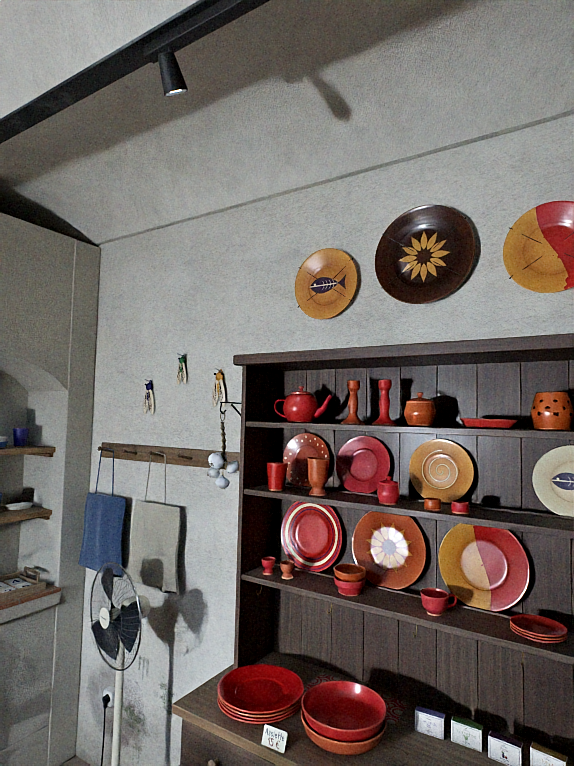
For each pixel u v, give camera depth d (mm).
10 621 2313
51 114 1542
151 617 2354
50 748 2469
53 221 2693
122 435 2555
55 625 2500
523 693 1468
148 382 2472
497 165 1617
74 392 2601
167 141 1971
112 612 1982
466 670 1555
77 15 1242
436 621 1406
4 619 2257
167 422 2380
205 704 1584
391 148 1755
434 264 1697
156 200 2326
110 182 2293
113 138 1967
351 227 1898
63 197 2476
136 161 2121
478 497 1567
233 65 1525
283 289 2054
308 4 1254
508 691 1487
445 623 1393
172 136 1939
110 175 2245
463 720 1439
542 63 1411
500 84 1487
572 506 1397
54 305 2517
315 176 1945
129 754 2375
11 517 2395
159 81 1558
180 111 1783
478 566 1537
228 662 2087
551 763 1296
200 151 1997
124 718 2410
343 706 1503
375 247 1837
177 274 2407
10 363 2489
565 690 1408
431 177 1736
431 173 1737
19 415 2732
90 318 2689
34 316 2427
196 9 1131
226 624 2106
